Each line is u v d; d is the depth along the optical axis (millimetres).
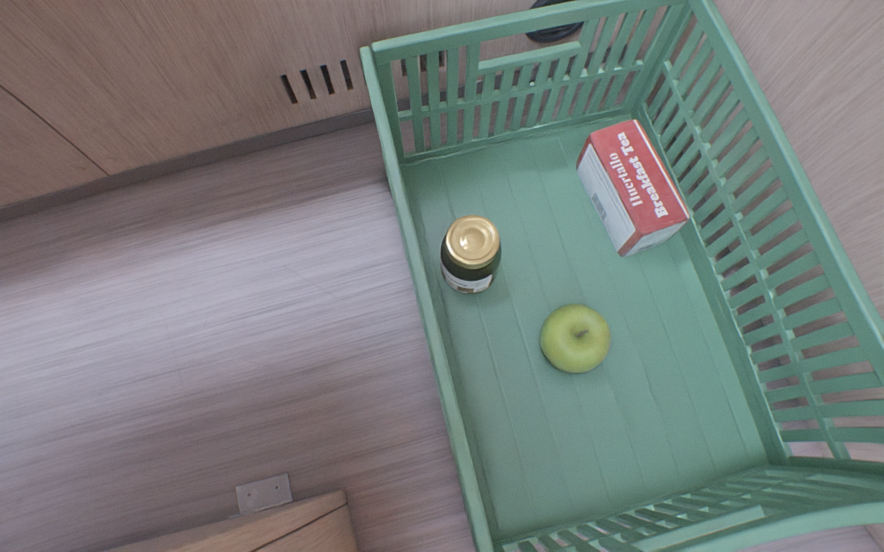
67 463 617
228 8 520
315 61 621
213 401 636
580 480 583
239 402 635
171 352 657
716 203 580
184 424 628
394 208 710
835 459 478
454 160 716
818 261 446
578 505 575
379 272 681
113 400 640
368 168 730
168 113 632
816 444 595
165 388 643
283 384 640
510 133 703
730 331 608
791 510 381
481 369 626
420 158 707
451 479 599
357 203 714
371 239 696
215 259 695
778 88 518
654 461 586
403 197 454
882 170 434
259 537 315
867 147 441
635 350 627
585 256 666
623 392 612
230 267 690
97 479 610
